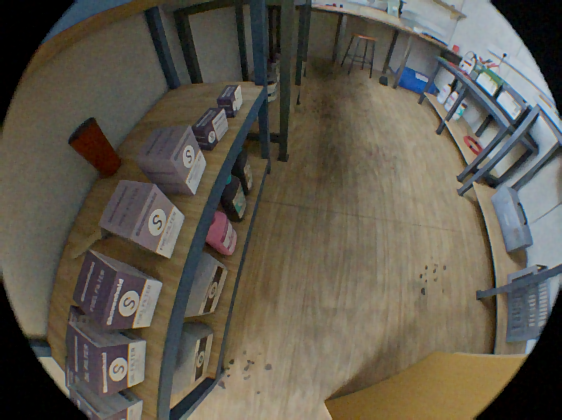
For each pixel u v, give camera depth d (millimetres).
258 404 447
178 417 177
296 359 558
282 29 439
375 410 303
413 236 811
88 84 240
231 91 416
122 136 423
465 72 853
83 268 150
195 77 628
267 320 638
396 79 1561
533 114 267
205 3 351
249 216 728
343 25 1212
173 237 275
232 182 555
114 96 342
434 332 559
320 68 1791
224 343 510
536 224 463
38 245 173
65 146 234
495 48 521
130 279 176
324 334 608
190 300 380
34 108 114
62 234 251
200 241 312
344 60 1808
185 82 650
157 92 514
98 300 134
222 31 753
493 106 568
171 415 174
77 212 301
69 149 249
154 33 354
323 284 712
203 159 350
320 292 695
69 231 274
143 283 201
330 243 800
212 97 511
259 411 428
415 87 1625
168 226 258
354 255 772
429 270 718
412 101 1561
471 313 566
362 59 1888
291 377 517
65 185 255
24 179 131
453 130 1074
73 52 148
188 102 504
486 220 672
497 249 574
